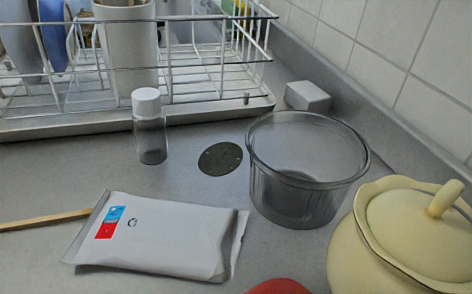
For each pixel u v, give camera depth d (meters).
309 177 0.363
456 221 0.180
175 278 0.257
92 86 0.507
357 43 0.430
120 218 0.279
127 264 0.254
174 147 0.397
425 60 0.330
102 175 0.350
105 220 0.282
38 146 0.385
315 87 0.486
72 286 0.247
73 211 0.299
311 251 0.284
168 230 0.272
